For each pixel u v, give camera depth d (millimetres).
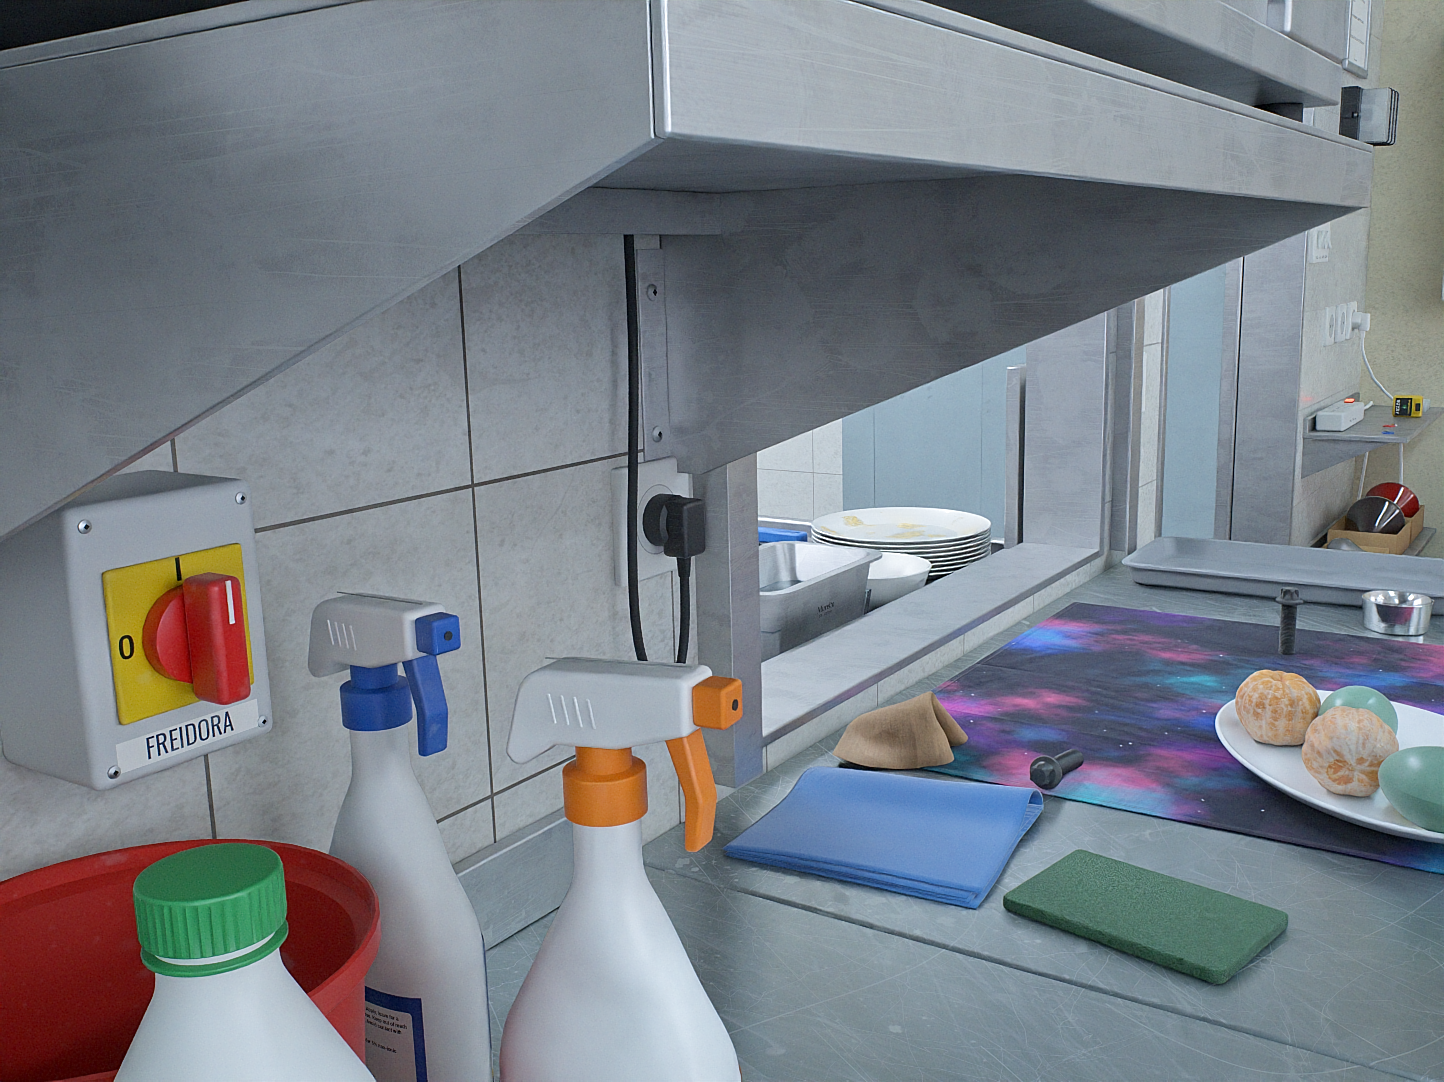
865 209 869
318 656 656
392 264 248
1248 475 2820
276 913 367
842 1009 776
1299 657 1413
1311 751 1028
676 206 889
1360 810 1006
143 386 298
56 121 299
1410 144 3206
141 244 289
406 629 608
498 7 224
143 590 565
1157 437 1992
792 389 923
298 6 250
